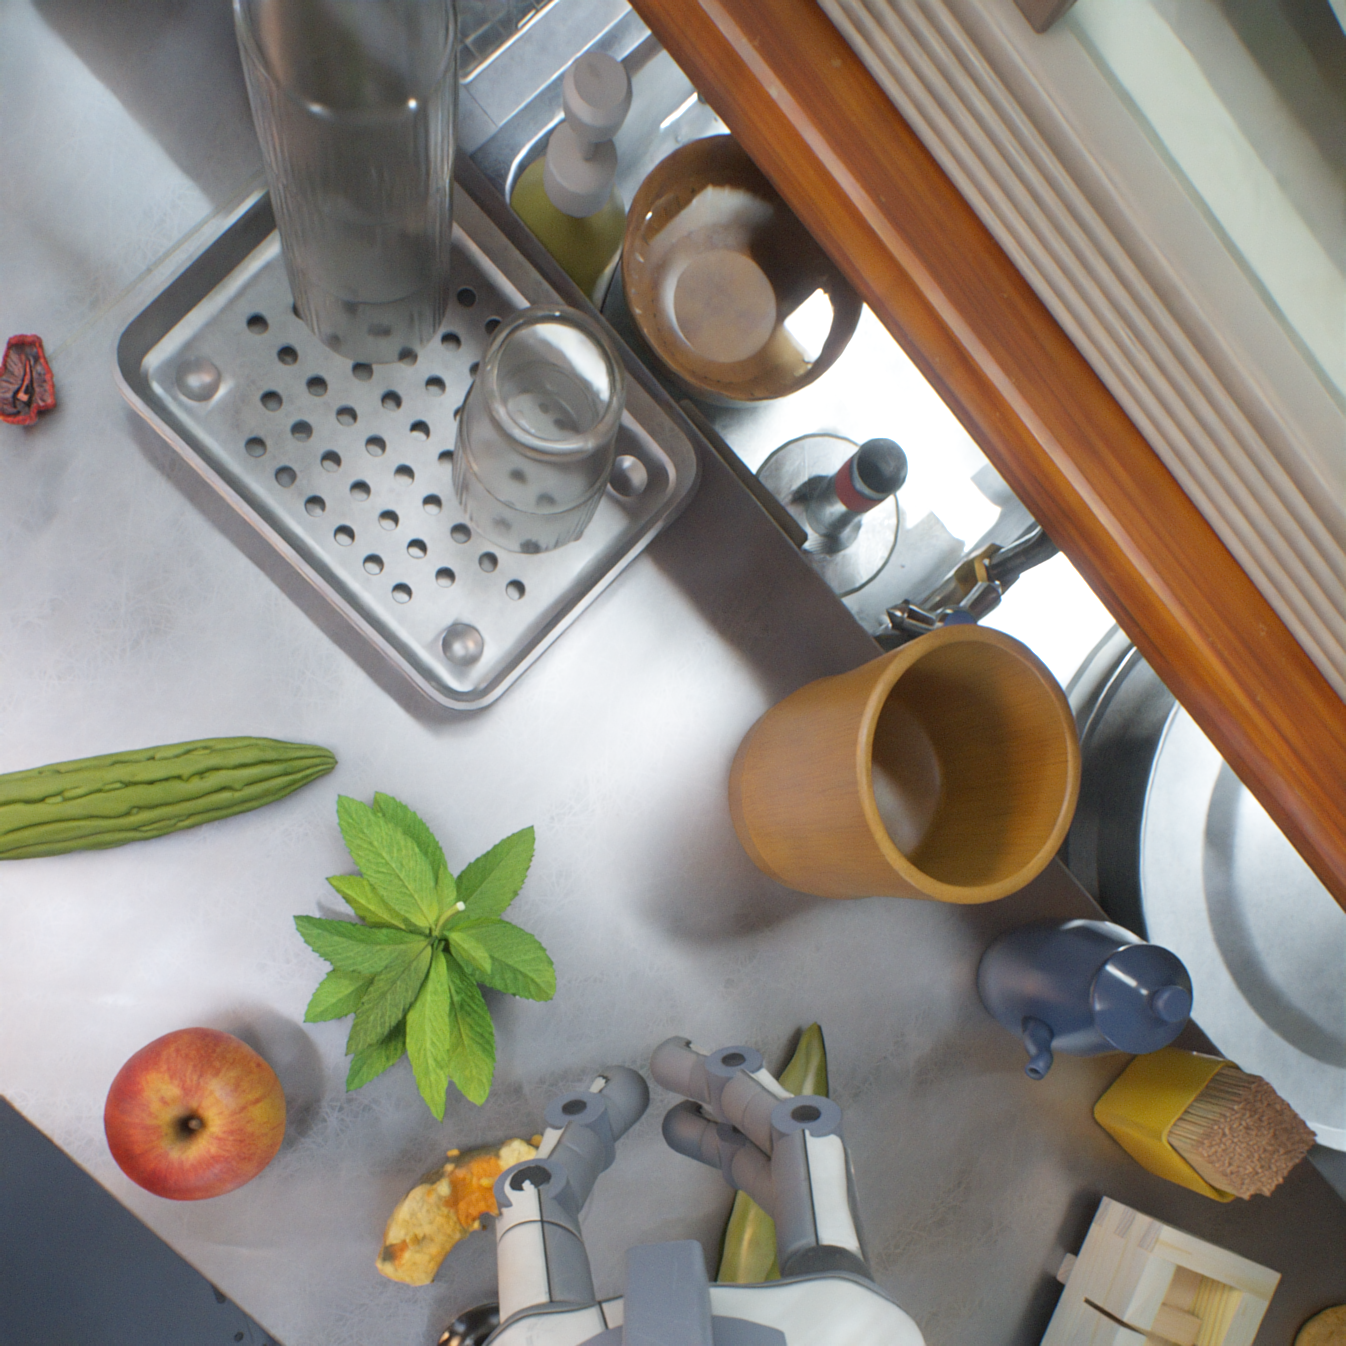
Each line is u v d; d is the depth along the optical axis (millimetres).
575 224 451
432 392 425
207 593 417
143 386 399
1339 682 295
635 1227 466
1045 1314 503
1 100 392
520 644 431
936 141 264
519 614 430
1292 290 245
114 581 411
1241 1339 464
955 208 272
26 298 398
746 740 447
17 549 404
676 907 458
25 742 409
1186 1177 464
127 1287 1107
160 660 415
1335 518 257
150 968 423
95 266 401
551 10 572
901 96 262
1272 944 724
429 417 419
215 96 404
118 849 418
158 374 401
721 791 458
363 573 419
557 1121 279
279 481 417
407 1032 399
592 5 575
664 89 642
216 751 393
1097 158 236
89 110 397
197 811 393
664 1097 463
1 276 396
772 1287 186
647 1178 465
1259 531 277
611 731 448
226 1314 1126
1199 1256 457
